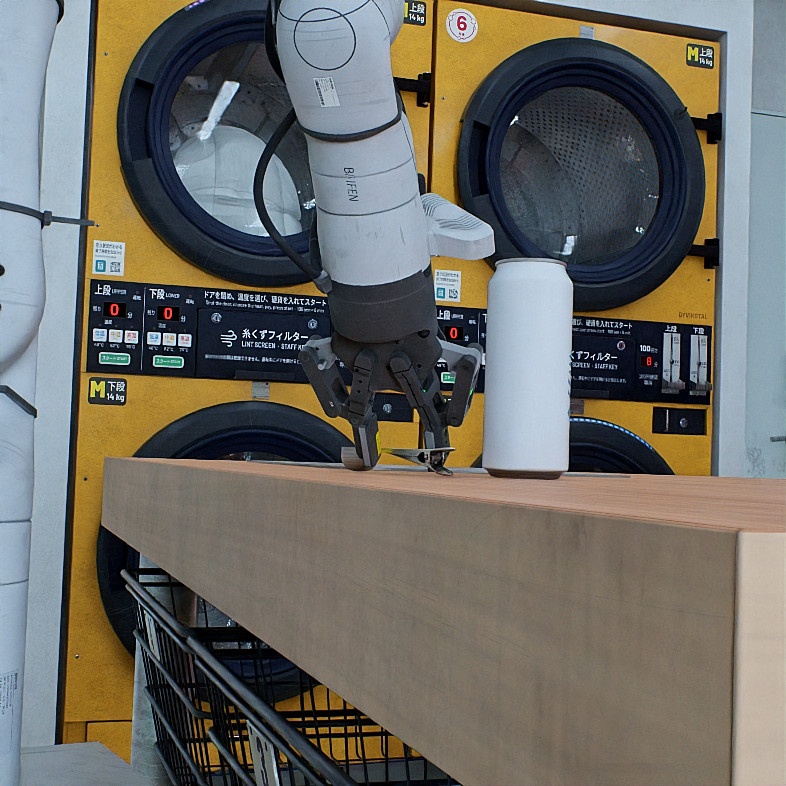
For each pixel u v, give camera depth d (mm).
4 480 607
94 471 2800
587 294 3138
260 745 776
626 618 309
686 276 3296
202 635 1036
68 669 2765
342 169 784
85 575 2784
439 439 908
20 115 600
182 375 2862
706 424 3299
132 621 2755
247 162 3061
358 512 534
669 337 3260
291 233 3122
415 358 872
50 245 2784
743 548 264
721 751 267
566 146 4054
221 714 974
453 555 424
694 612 279
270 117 3711
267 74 3556
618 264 3195
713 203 3331
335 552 566
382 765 1514
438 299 3074
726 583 268
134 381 2835
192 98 3647
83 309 2813
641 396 3232
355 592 533
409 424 3038
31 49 607
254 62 3492
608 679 316
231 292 2906
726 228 3334
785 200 4204
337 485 569
